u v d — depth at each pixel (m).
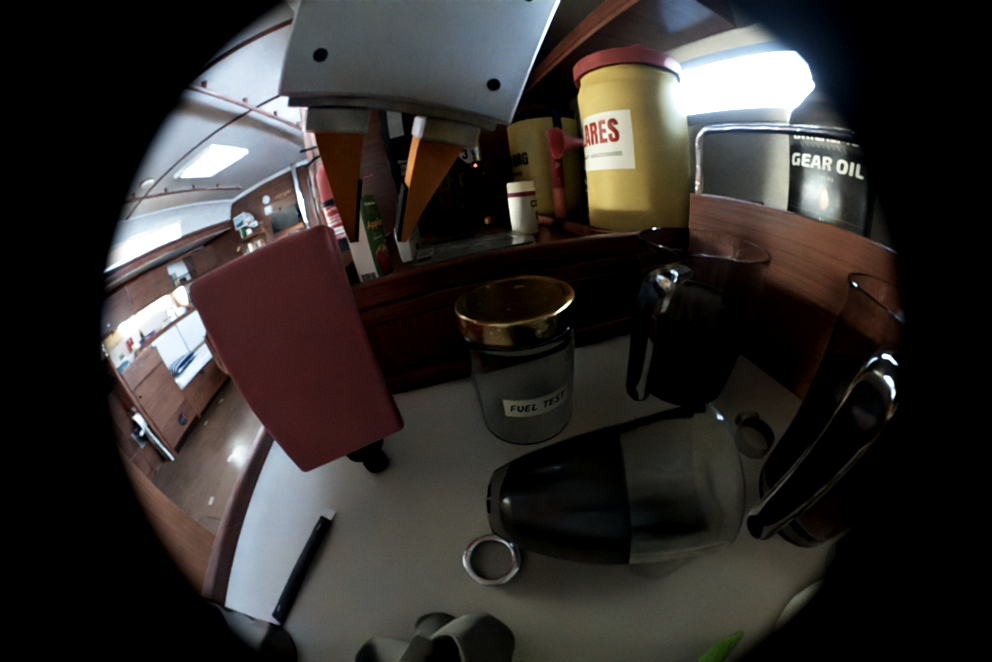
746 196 0.308
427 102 0.084
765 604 0.051
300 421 0.114
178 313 1.663
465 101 0.089
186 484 0.828
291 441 0.113
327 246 0.098
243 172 1.657
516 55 0.078
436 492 0.171
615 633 0.075
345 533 0.139
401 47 0.060
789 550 0.070
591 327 0.297
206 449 1.143
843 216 0.111
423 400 0.261
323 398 0.118
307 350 0.107
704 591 0.078
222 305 0.075
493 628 0.065
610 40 0.302
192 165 0.839
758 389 0.191
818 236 0.116
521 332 0.145
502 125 0.742
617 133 0.294
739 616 0.055
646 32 0.246
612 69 0.242
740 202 0.189
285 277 0.091
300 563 0.107
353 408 0.130
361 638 0.075
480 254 0.262
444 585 0.112
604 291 0.315
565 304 0.154
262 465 0.187
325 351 0.112
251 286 0.082
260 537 0.121
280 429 0.107
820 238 0.115
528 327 0.144
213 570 0.070
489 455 0.196
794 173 0.156
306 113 0.067
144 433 0.764
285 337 0.098
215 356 1.347
